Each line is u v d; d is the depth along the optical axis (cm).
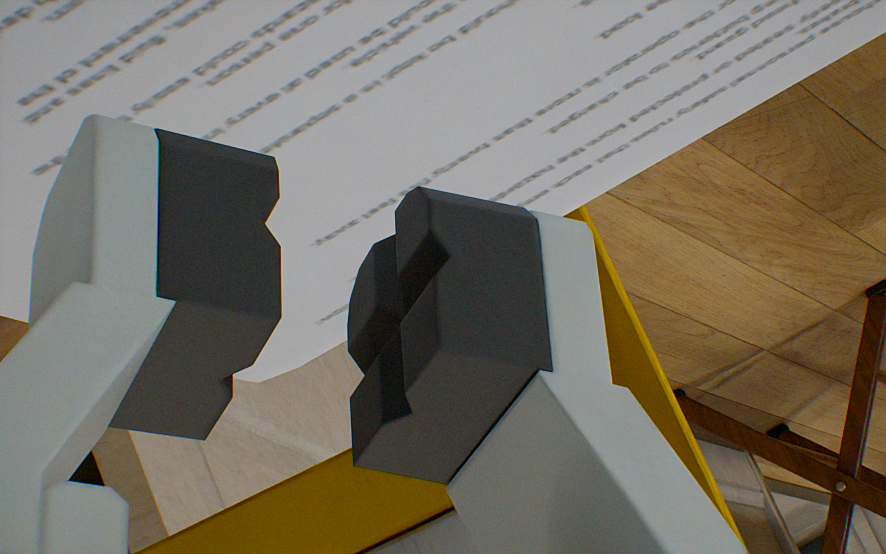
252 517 61.5
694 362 352.7
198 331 16.8
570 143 36.8
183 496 186.6
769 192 295.0
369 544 60.6
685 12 34.0
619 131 37.2
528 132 35.7
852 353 386.5
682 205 286.3
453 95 33.4
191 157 17.3
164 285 16.5
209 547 61.6
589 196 39.3
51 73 28.1
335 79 31.4
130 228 16.7
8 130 29.0
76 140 17.7
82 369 15.7
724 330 343.5
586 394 17.5
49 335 15.8
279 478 215.4
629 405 17.6
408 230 18.3
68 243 17.2
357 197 35.4
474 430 18.1
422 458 18.4
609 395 17.6
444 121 34.1
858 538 505.9
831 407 415.5
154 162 17.1
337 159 33.8
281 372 41.2
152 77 29.3
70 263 17.0
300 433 228.9
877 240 333.5
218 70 29.8
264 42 29.6
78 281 16.6
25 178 30.4
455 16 31.1
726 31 35.3
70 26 27.3
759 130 273.4
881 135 292.7
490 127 35.0
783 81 38.1
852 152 294.0
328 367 252.6
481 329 17.5
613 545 17.2
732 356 358.2
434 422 18.0
